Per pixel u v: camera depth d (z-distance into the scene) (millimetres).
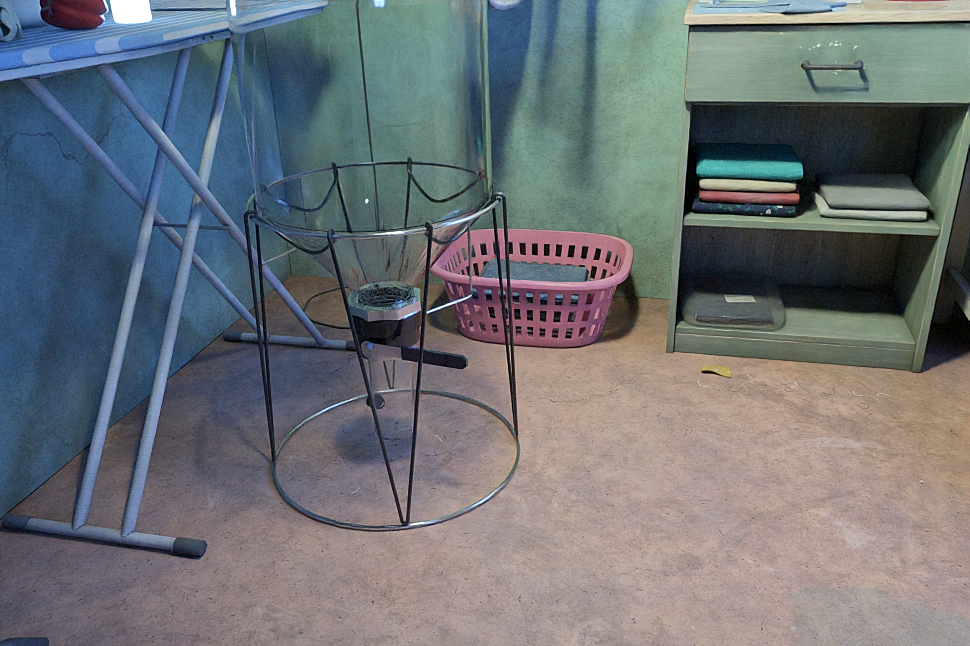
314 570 1450
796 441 1761
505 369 2085
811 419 1836
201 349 2236
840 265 2279
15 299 1607
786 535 1496
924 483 1619
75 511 1550
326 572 1445
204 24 1436
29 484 1677
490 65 2285
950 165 1834
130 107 1402
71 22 1329
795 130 2164
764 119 2171
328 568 1453
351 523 1561
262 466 1738
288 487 1670
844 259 2270
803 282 2321
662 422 1843
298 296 2548
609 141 2297
